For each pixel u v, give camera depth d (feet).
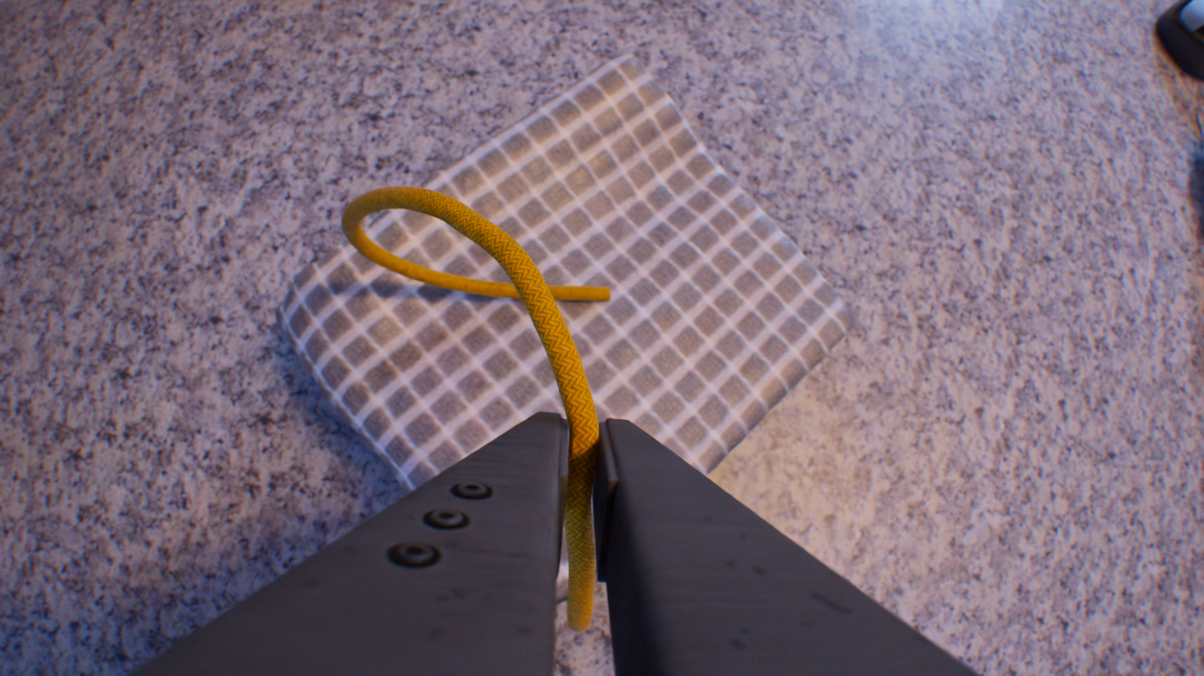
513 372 0.712
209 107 1.016
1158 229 1.131
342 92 1.042
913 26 1.197
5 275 0.901
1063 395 1.006
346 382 0.703
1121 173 1.158
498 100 1.060
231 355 0.907
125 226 0.945
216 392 0.890
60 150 0.972
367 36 1.077
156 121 1.001
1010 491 0.951
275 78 1.041
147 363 0.890
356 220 0.499
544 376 0.712
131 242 0.939
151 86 1.020
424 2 1.107
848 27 1.175
